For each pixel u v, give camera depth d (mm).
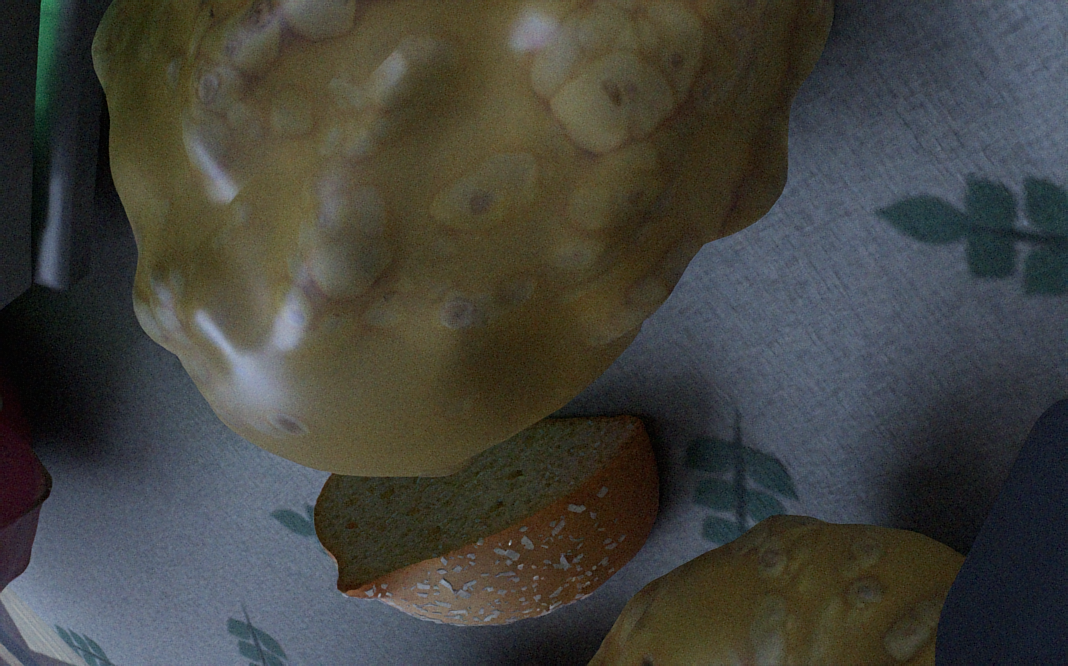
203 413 264
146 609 332
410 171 113
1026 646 82
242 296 120
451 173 112
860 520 189
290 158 114
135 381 272
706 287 181
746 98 124
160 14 123
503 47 110
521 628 248
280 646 303
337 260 113
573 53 108
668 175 115
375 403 123
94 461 302
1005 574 87
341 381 122
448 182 112
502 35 110
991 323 160
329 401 123
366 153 112
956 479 176
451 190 112
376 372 121
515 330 122
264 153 115
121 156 128
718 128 122
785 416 186
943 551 155
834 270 168
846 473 186
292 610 290
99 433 293
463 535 192
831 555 152
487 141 112
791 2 124
